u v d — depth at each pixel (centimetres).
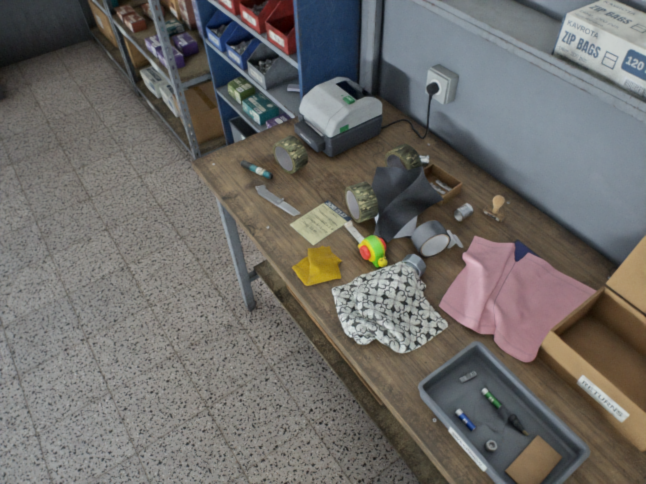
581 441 95.5
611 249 130.6
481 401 105.8
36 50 380.7
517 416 103.5
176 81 246.9
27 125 323.1
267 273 208.7
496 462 97.5
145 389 201.3
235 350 212.5
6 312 226.8
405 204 143.0
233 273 239.9
